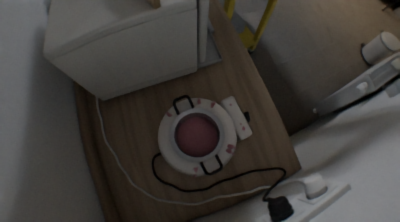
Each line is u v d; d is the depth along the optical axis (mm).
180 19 298
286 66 1571
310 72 1569
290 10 1843
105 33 253
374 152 264
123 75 386
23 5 291
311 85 1520
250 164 442
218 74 528
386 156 233
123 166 414
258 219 249
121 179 399
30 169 212
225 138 361
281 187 390
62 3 262
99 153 418
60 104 337
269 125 483
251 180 426
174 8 269
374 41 1510
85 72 315
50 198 224
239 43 572
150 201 386
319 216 187
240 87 518
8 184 187
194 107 374
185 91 503
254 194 411
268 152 455
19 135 213
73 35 236
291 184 375
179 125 396
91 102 468
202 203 391
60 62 254
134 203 378
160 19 280
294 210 222
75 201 264
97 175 359
